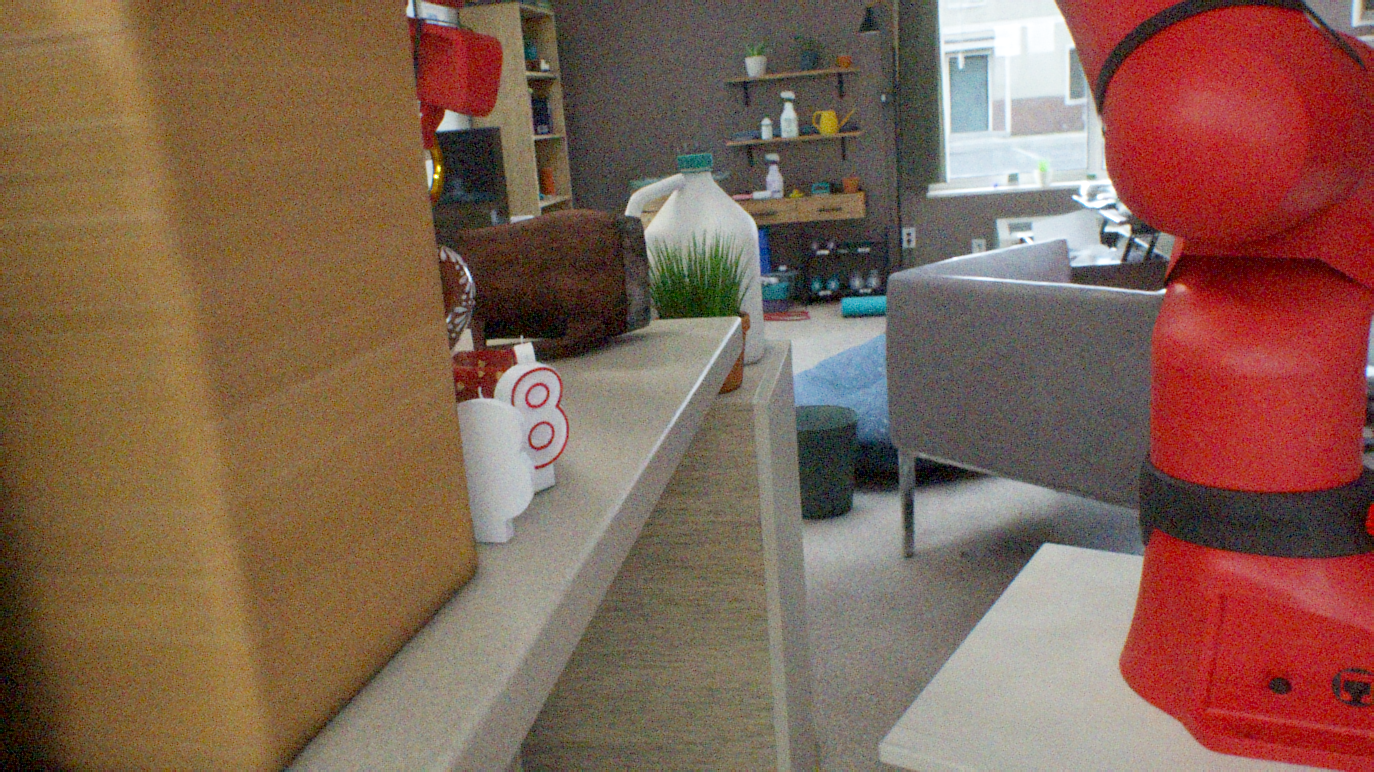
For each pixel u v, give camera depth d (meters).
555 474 0.697
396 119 0.483
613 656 1.322
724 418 1.228
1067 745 0.642
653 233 1.378
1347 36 0.631
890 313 2.673
